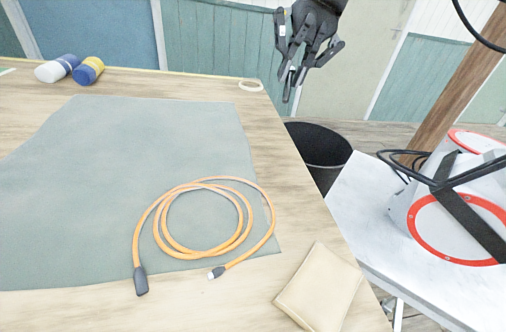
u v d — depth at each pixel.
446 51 2.459
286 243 0.342
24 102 0.558
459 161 0.348
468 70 1.066
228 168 0.465
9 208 0.320
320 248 0.312
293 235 0.356
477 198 0.266
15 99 0.563
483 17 2.312
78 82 0.670
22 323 0.224
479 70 1.036
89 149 0.448
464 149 0.373
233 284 0.283
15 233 0.292
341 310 0.251
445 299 0.371
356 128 2.601
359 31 2.158
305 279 0.270
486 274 0.422
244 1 1.830
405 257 0.427
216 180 0.430
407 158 1.400
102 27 1.800
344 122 2.692
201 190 0.404
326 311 0.245
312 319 0.241
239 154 0.510
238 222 0.359
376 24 2.149
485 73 1.053
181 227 0.337
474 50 1.042
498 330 0.344
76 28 1.772
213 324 0.246
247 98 0.797
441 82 2.704
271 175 0.469
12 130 0.463
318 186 0.984
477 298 0.381
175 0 1.730
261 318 0.257
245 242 0.331
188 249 0.303
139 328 0.234
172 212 0.356
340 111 2.696
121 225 0.325
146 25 1.848
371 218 0.496
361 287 0.304
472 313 0.359
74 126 0.504
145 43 1.924
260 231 0.350
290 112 2.552
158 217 0.338
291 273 0.305
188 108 0.661
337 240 0.360
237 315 0.256
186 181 0.416
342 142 1.151
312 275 0.274
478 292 0.390
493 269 0.434
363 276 0.303
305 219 0.386
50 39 1.783
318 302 0.251
